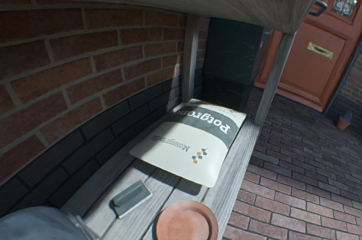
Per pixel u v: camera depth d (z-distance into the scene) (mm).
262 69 1850
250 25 706
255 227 630
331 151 1268
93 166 399
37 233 103
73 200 300
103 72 327
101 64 306
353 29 1168
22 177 162
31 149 179
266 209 712
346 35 1233
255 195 759
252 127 810
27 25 94
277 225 657
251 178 836
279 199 771
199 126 534
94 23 221
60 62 191
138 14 328
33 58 130
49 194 240
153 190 421
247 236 591
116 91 405
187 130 508
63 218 113
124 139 527
